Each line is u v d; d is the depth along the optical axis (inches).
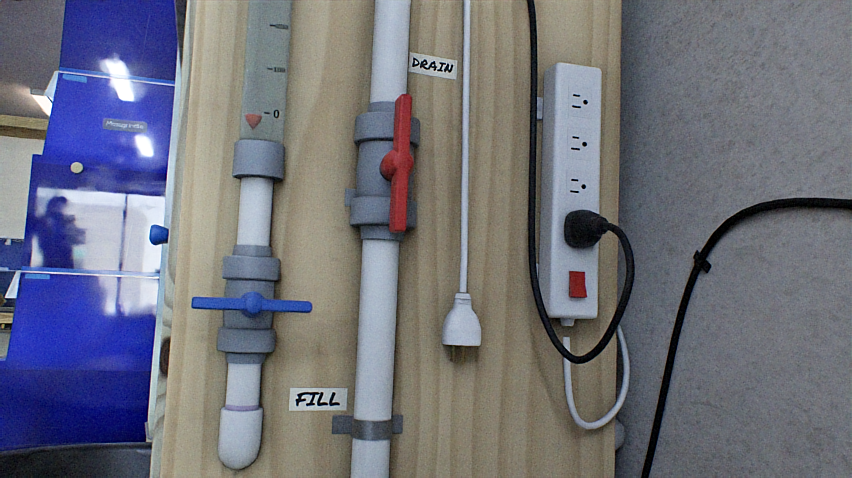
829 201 21.07
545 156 28.00
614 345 28.70
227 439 23.06
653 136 30.16
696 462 26.22
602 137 29.34
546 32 28.99
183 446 23.72
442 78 27.50
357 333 25.72
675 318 27.94
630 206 31.43
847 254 20.71
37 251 82.96
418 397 26.18
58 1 190.50
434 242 26.85
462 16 27.96
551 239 27.05
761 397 23.45
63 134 84.80
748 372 24.08
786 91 23.35
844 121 21.13
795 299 22.40
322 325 25.38
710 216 26.42
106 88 86.61
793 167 22.85
